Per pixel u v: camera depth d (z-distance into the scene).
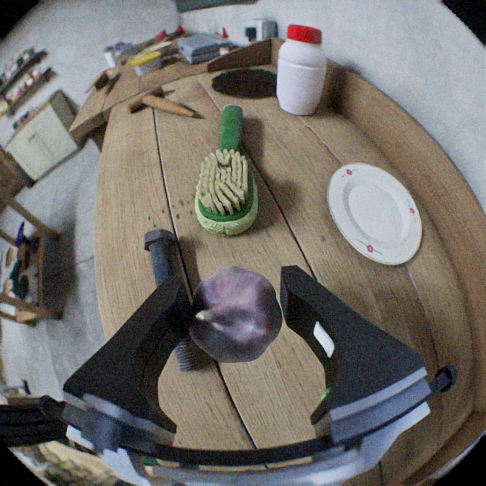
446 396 0.101
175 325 0.095
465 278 0.151
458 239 0.159
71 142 1.577
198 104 0.331
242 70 0.374
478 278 0.125
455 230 0.162
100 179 0.268
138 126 0.319
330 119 0.297
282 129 0.283
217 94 0.345
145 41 1.169
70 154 1.732
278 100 0.324
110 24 0.841
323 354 0.078
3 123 0.847
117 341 0.069
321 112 0.307
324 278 0.191
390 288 0.180
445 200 0.169
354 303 0.178
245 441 0.127
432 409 0.100
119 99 0.445
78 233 1.302
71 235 1.301
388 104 0.197
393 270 0.187
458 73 0.061
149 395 0.061
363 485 0.065
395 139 0.220
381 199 0.219
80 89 1.356
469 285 0.143
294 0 0.200
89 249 1.237
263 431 0.132
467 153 0.117
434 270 0.180
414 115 0.181
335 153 0.260
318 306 0.082
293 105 0.280
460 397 0.087
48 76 0.914
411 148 0.198
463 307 0.151
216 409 0.145
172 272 0.186
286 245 0.207
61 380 0.818
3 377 0.632
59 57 0.811
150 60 0.480
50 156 1.526
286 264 0.199
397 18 0.077
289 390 0.150
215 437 0.130
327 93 0.311
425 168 0.187
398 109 0.185
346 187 0.223
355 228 0.200
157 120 0.320
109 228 0.229
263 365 0.162
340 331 0.068
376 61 0.179
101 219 0.236
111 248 0.217
